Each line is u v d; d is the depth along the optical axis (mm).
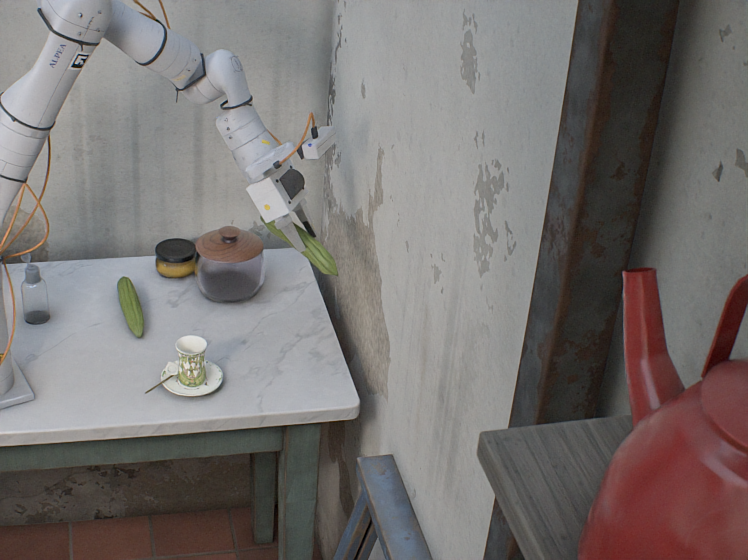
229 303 2111
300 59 2136
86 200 2182
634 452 570
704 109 818
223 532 2620
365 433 2038
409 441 1732
